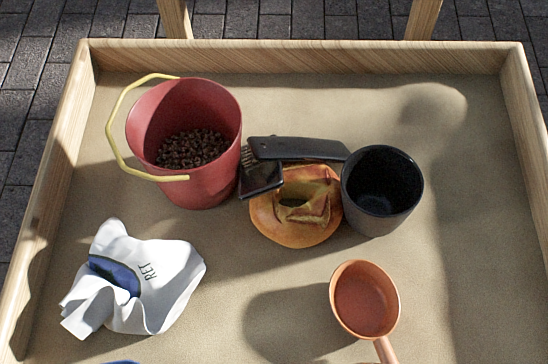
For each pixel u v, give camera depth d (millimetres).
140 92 719
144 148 589
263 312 564
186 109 615
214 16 1569
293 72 733
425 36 930
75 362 539
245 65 723
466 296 569
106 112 701
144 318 512
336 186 599
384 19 1557
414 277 582
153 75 576
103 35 1534
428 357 538
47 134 1356
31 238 558
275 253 598
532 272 583
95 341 550
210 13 1579
